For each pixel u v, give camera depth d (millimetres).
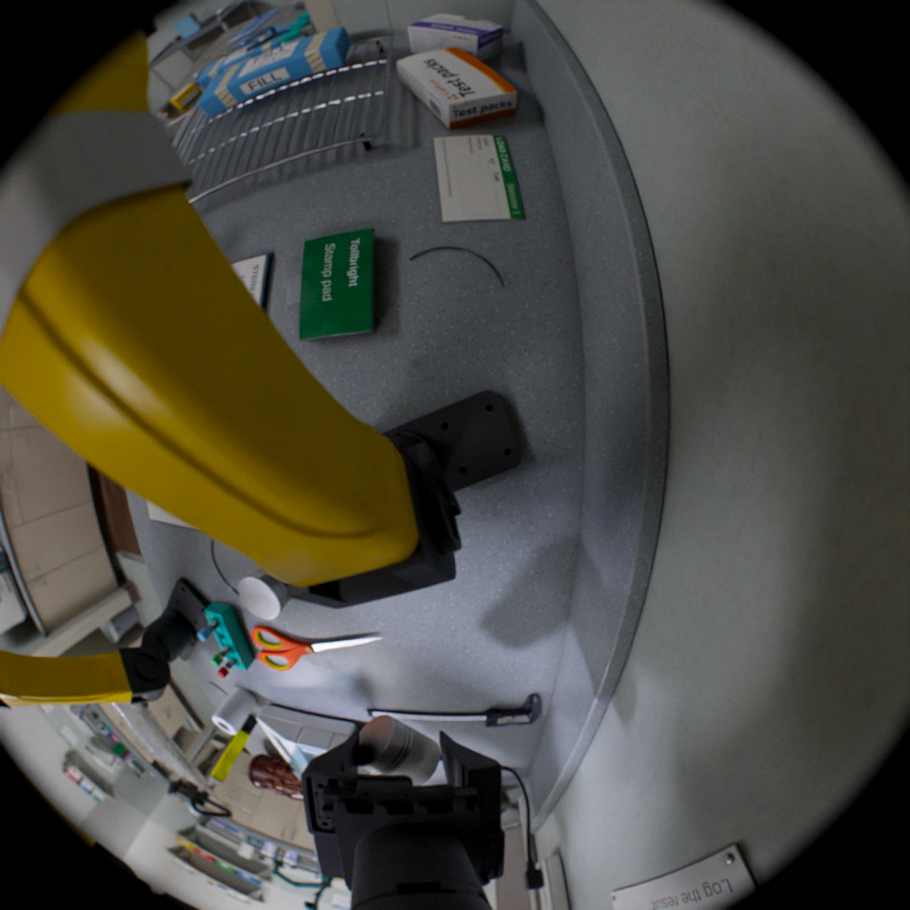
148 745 482
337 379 260
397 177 226
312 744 272
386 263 243
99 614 983
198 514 62
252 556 89
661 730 122
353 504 88
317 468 78
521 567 283
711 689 96
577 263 230
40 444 748
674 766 94
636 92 83
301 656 312
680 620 139
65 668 100
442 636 298
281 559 91
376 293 247
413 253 241
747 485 100
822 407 57
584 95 119
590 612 236
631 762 138
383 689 315
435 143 216
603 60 84
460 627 295
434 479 156
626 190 136
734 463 109
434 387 259
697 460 138
